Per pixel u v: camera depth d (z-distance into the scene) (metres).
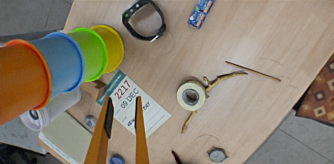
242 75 0.351
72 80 0.237
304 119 1.150
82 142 0.465
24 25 1.228
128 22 0.362
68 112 0.452
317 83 0.591
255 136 0.399
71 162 0.512
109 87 0.410
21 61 0.156
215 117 0.398
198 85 0.357
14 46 0.166
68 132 0.462
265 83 0.361
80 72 0.251
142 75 0.392
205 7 0.332
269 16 0.322
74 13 0.370
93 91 0.380
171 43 0.364
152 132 0.430
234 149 0.416
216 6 0.331
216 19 0.338
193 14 0.338
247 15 0.328
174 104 0.401
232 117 0.393
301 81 0.348
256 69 0.355
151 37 0.349
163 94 0.398
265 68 0.352
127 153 0.463
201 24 0.340
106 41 0.326
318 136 1.173
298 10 0.310
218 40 0.350
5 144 1.131
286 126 1.184
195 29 0.343
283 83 0.355
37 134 0.547
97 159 0.117
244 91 0.372
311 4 0.302
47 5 1.155
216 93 0.381
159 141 0.436
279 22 0.322
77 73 0.243
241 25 0.335
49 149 0.513
